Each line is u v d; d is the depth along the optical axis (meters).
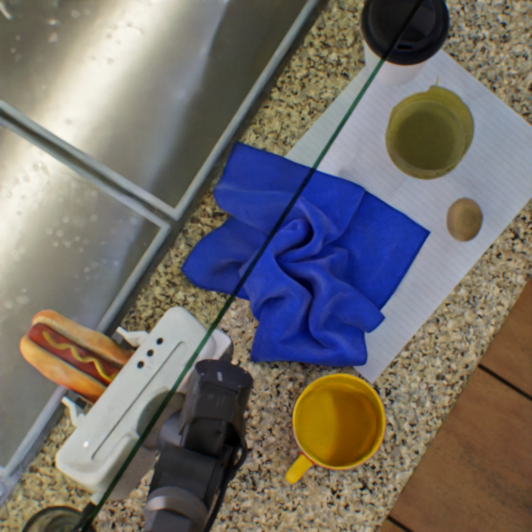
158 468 1.216
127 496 1.473
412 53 1.421
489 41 1.558
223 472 1.310
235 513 1.471
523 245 1.521
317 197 1.524
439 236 1.521
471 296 1.511
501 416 2.387
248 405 1.490
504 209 1.527
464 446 2.378
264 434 1.485
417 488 2.366
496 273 1.515
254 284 1.477
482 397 2.392
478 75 1.552
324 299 1.465
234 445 1.298
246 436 1.485
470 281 1.514
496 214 1.526
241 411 1.278
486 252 1.519
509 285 1.514
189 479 1.214
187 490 1.197
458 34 1.559
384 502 1.477
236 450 1.292
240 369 1.308
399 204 1.527
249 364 1.497
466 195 1.529
